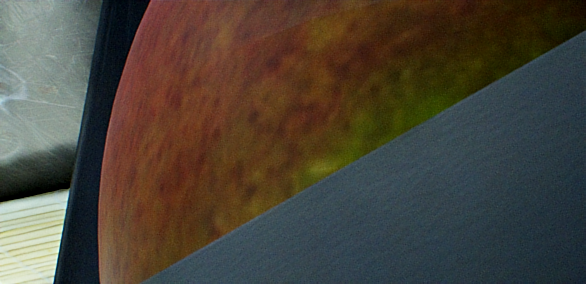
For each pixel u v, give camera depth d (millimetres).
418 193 55
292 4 120
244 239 62
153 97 136
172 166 126
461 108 60
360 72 109
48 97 465
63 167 509
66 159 503
